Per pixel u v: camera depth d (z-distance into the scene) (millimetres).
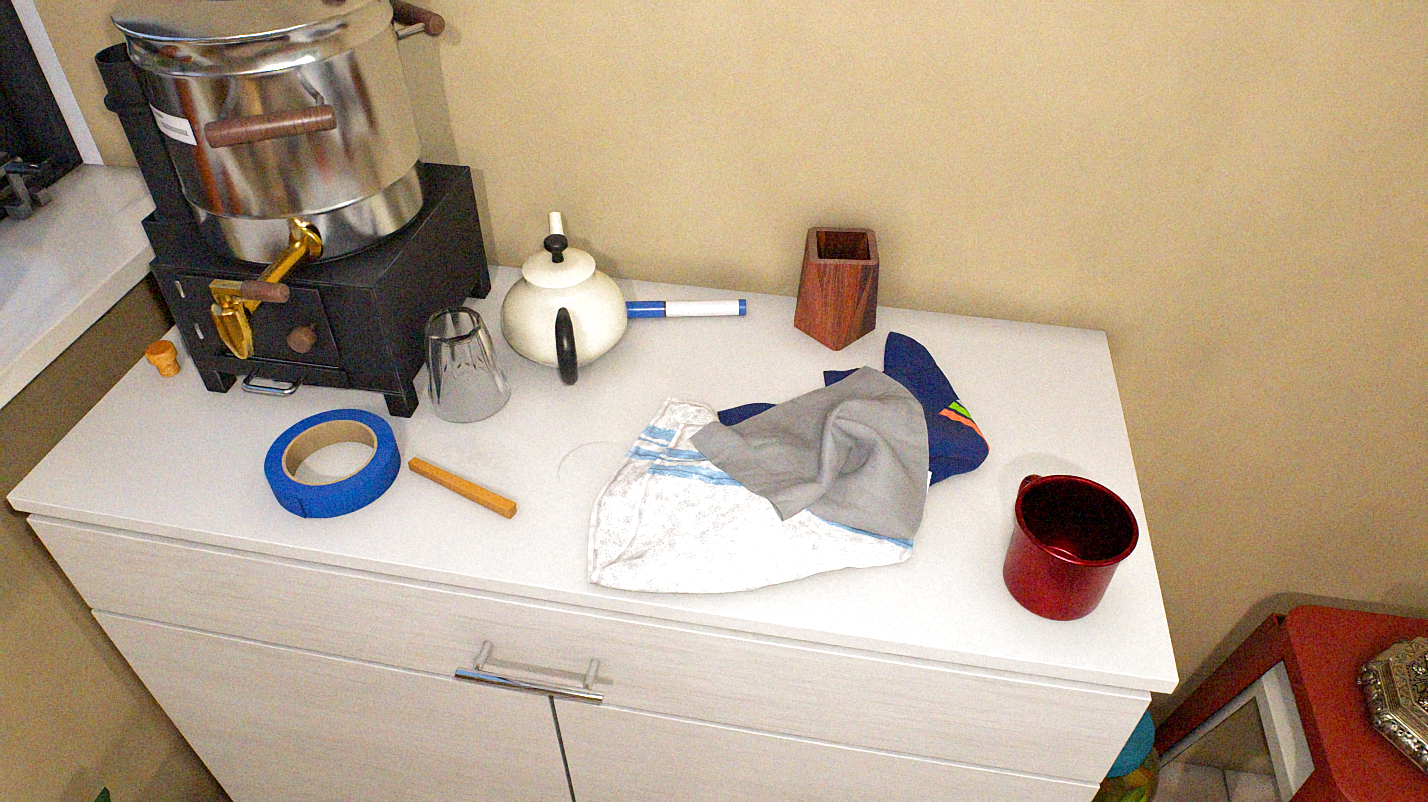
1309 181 841
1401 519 1081
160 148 836
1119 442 860
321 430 841
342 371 852
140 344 1181
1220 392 1012
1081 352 961
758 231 987
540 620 760
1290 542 1137
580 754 900
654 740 854
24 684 1053
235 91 692
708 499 763
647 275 1051
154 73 694
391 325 823
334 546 766
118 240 958
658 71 891
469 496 801
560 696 762
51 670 1091
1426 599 1158
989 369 940
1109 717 707
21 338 832
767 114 899
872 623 711
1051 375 933
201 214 786
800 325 982
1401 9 733
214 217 776
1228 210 875
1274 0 749
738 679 763
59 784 1119
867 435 777
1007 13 797
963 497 809
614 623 743
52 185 1050
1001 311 997
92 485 816
